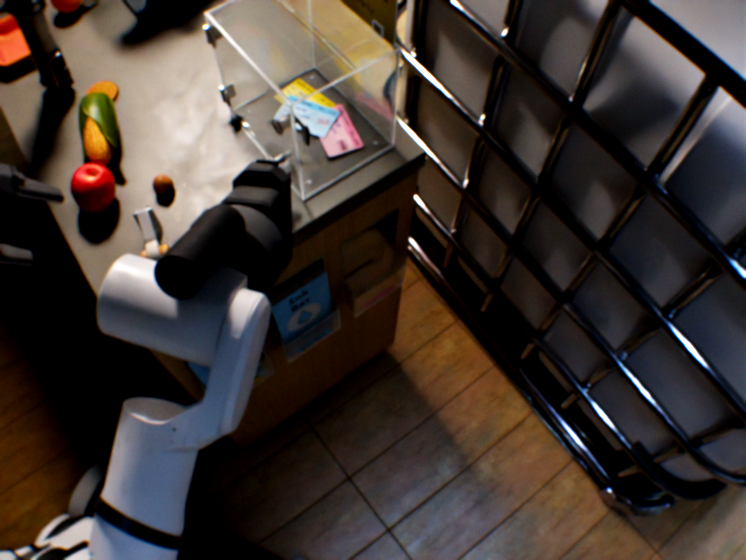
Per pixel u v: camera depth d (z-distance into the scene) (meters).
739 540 1.460
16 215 1.884
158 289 0.427
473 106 1.155
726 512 1.497
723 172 0.735
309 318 1.039
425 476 1.545
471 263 1.465
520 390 1.641
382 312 1.358
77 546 0.463
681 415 1.082
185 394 1.629
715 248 0.771
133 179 0.872
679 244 0.871
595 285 1.120
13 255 0.638
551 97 0.897
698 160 0.760
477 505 1.512
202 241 0.420
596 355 1.245
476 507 1.510
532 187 1.071
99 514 0.420
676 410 1.089
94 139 0.840
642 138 0.838
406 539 1.470
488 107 1.077
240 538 1.333
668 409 1.111
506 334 1.621
